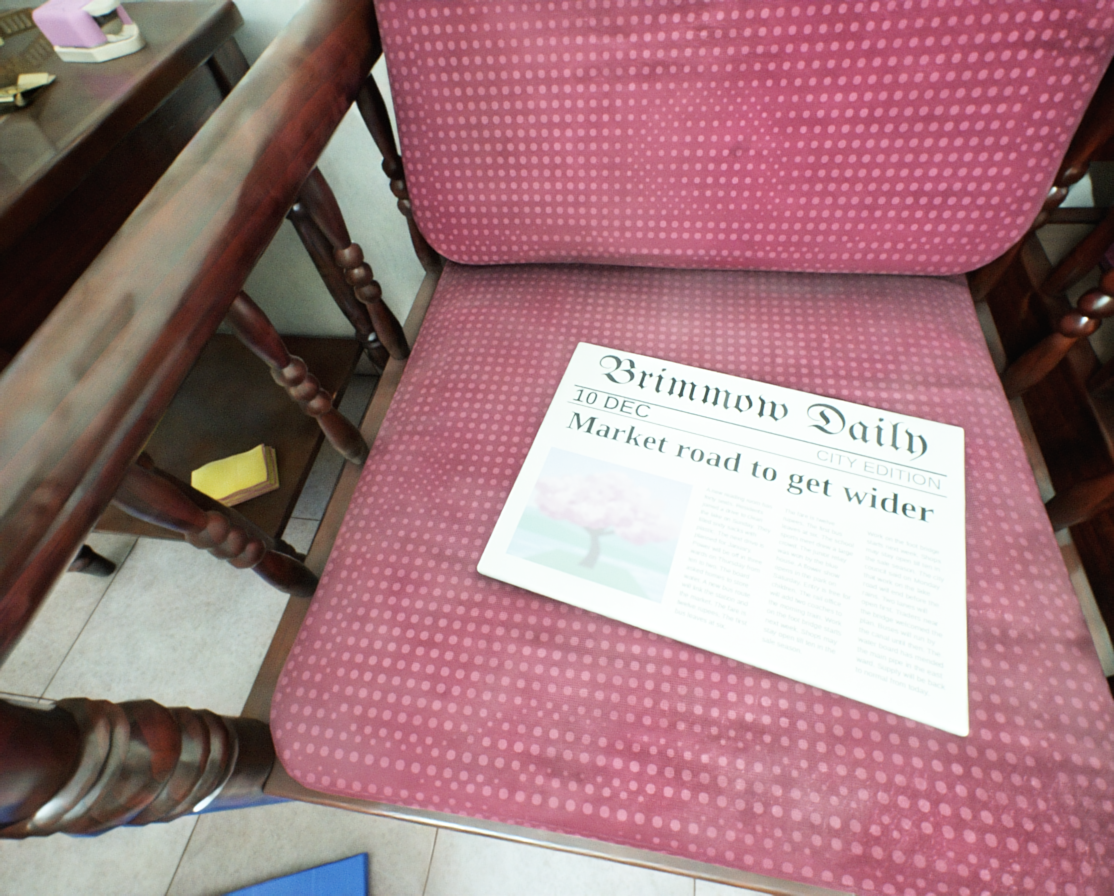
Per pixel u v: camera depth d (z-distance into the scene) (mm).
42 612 826
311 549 417
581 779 273
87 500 211
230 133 286
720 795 263
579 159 384
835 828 252
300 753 289
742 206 381
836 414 360
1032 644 285
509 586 323
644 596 306
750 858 253
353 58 358
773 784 262
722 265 419
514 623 311
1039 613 294
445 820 316
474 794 274
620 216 401
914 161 351
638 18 332
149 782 251
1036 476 402
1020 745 262
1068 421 450
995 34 310
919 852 245
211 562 848
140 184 438
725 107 349
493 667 299
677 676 289
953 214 364
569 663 297
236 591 819
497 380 407
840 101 338
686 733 276
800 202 374
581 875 605
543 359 414
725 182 374
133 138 430
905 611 292
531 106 370
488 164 398
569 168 388
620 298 444
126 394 224
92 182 402
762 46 329
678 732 276
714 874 294
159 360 236
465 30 351
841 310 416
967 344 398
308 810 659
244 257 278
